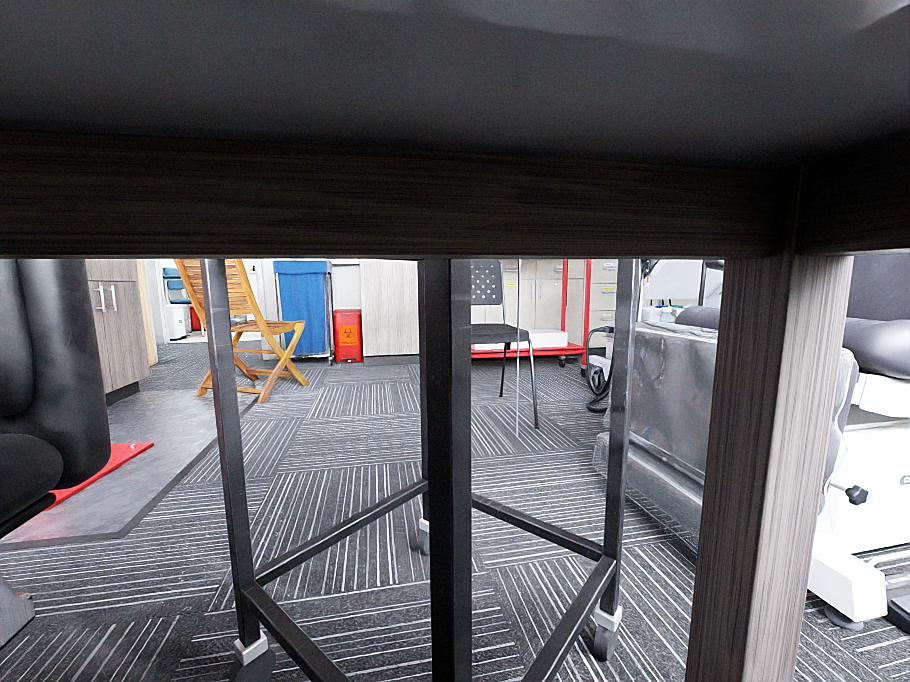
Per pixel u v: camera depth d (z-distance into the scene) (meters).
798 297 0.221
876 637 0.736
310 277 3.162
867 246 0.186
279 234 0.176
